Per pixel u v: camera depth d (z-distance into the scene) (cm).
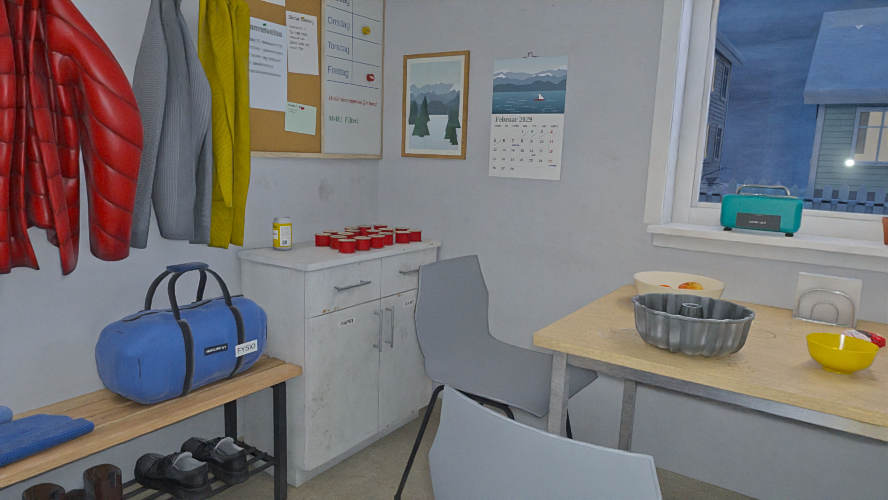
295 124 218.3
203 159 177.3
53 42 136.9
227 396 170.6
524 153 220.8
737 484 192.3
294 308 192.6
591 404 218.0
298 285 190.2
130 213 155.9
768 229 177.7
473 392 171.6
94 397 164.8
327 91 229.7
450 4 231.9
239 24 185.4
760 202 177.7
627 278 204.9
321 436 201.5
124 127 146.1
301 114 220.1
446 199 243.8
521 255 227.2
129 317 163.5
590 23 201.8
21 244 143.2
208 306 175.7
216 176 188.3
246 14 185.2
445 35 234.9
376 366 221.8
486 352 210.4
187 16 180.2
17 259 144.5
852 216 177.5
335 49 230.4
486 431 85.2
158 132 162.8
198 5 182.7
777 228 175.8
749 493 190.5
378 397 225.6
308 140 224.8
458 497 94.3
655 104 191.8
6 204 134.8
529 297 227.4
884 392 112.7
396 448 232.8
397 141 254.7
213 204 190.9
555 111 211.9
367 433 222.4
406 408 241.8
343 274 200.5
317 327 193.4
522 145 220.8
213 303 177.7
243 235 199.2
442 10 234.3
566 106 210.0
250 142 194.2
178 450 196.4
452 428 92.1
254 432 212.8
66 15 137.2
